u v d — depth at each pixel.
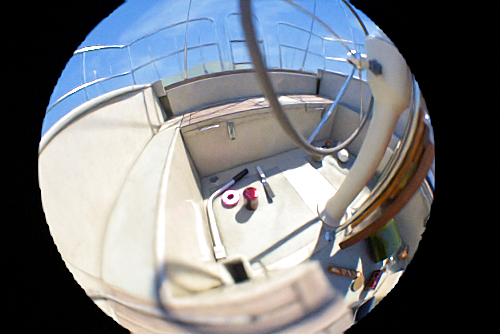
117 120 0.326
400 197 0.087
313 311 0.056
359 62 0.147
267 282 0.132
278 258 0.431
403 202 0.073
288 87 1.013
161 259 0.153
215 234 0.535
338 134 0.968
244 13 0.094
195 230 0.395
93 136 0.197
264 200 0.688
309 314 0.053
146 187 0.295
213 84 0.838
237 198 0.687
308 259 0.389
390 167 0.226
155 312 0.052
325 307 0.051
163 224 0.215
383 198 0.158
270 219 0.593
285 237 0.504
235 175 0.874
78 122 0.119
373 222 0.174
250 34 0.129
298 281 0.106
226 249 0.500
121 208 0.238
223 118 0.663
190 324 0.054
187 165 0.618
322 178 0.732
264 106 0.703
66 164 0.079
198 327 0.051
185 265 0.211
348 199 0.393
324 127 0.981
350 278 0.213
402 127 0.276
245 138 0.812
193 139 0.702
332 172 0.751
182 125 0.634
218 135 0.739
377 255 0.173
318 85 1.144
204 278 0.255
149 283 0.105
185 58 0.620
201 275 0.251
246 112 0.680
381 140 0.193
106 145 0.262
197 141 0.719
